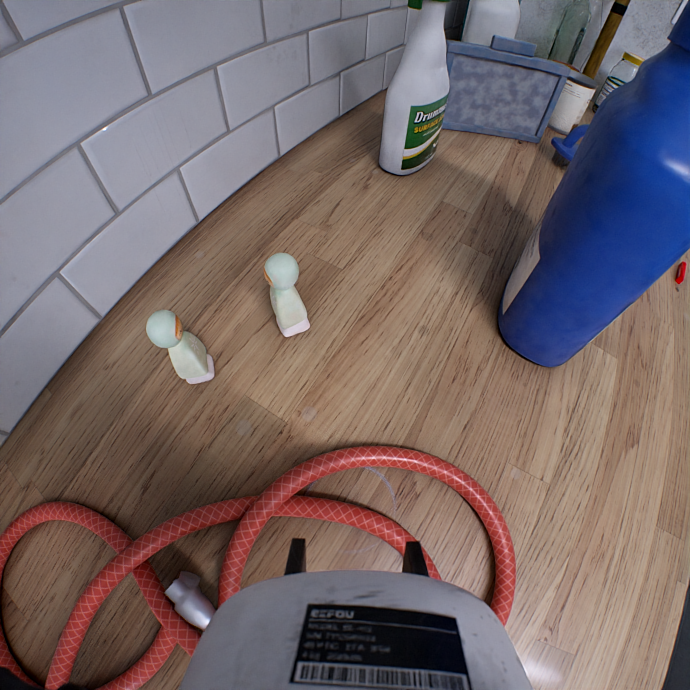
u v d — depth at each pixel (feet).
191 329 0.952
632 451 0.803
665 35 1.451
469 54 1.188
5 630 0.506
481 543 0.704
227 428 0.822
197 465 0.773
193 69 0.763
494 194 1.302
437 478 0.752
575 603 0.618
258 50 0.909
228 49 0.812
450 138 1.514
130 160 0.771
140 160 0.799
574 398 0.882
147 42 0.601
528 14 1.887
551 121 1.666
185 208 1.060
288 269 0.726
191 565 0.658
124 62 0.588
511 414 0.859
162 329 0.645
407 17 1.498
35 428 0.776
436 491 0.765
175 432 0.808
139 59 0.618
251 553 0.683
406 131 1.122
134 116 0.703
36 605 0.553
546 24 1.878
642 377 0.919
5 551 0.577
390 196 1.252
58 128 0.548
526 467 0.791
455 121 1.530
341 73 1.359
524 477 0.779
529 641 0.582
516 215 1.245
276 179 1.291
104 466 0.749
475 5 1.381
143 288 1.021
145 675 0.488
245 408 0.849
